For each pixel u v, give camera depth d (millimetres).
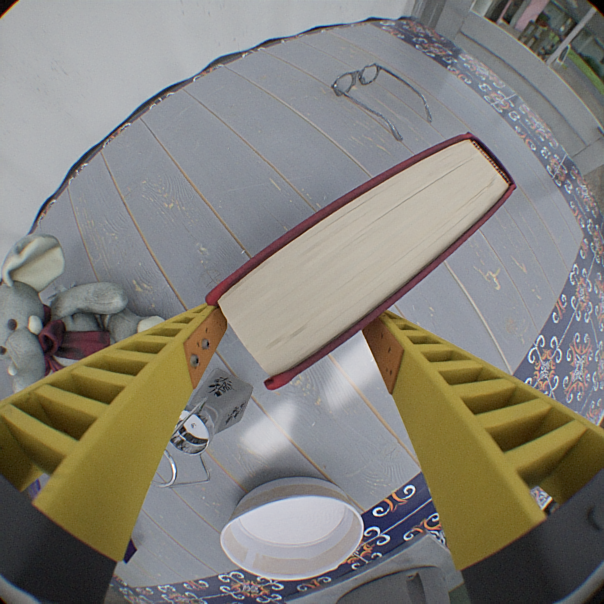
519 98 350
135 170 314
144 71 262
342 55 340
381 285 79
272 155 315
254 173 312
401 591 203
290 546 265
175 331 66
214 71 334
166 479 277
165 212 307
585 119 324
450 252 77
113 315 256
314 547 258
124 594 233
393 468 282
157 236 305
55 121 206
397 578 232
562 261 309
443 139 322
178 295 298
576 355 295
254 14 255
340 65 336
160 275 300
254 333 78
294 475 281
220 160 314
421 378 50
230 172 312
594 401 286
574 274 309
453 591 770
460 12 345
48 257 185
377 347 80
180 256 302
